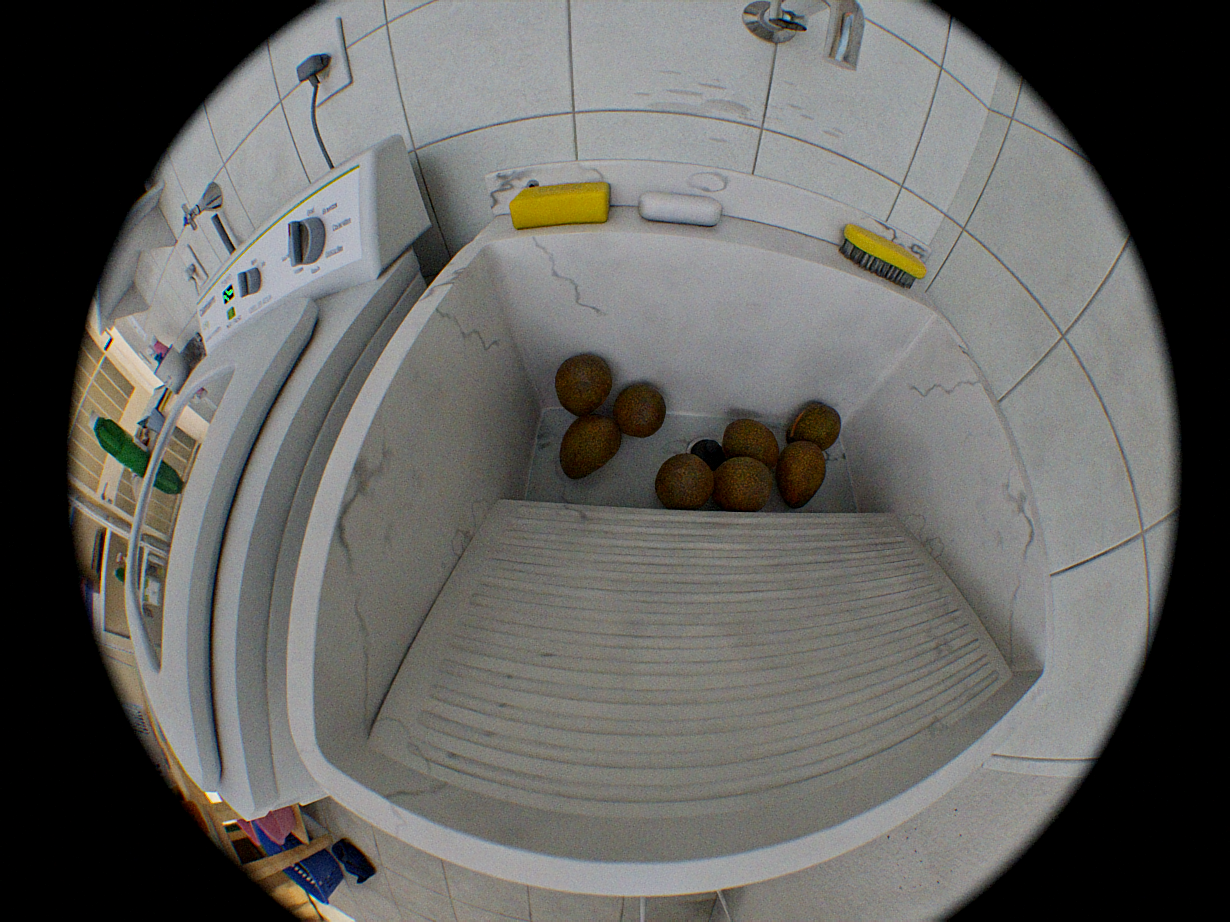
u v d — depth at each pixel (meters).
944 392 0.243
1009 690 0.071
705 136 0.202
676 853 0.062
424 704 0.134
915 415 0.298
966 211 0.136
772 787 0.098
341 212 0.146
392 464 0.171
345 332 0.171
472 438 0.280
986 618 0.148
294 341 0.139
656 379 0.428
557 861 0.056
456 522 0.254
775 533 0.300
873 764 0.091
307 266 0.169
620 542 0.286
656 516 0.323
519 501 0.342
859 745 0.107
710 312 0.321
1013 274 0.108
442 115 0.156
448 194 0.256
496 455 0.336
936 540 0.248
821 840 0.052
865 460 0.405
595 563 0.265
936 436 0.261
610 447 0.396
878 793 0.064
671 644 0.192
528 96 0.158
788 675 0.165
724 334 0.347
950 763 0.052
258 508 0.105
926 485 0.276
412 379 0.185
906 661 0.150
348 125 0.114
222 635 0.059
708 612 0.220
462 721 0.131
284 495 0.129
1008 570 0.136
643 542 0.287
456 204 0.272
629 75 0.142
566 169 0.237
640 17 0.074
